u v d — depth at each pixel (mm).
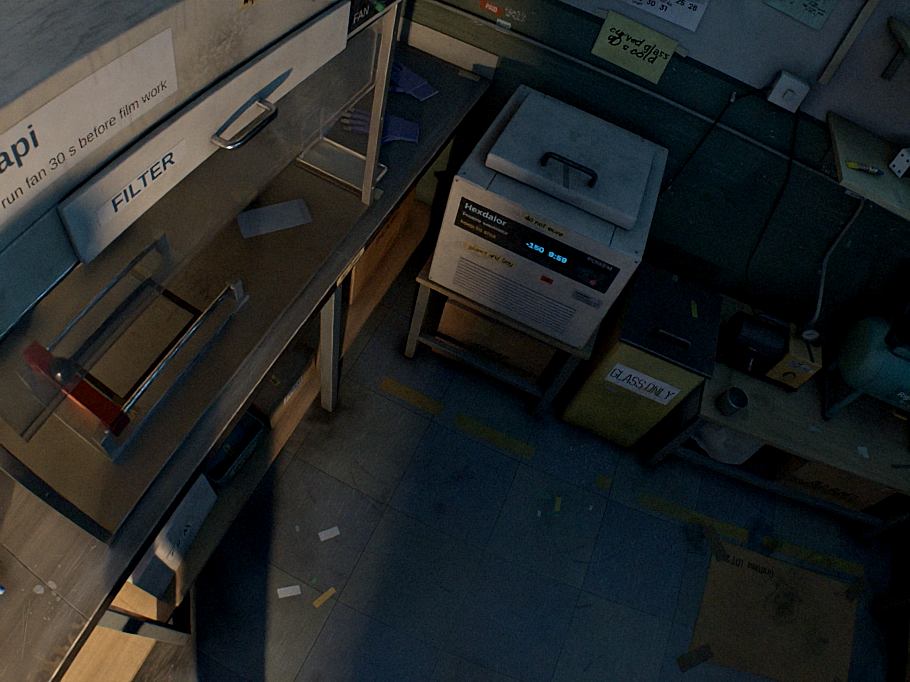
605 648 1321
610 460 1764
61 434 720
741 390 1528
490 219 1353
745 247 1775
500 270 1448
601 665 1282
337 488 1491
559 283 1402
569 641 1320
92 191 429
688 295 1639
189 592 1163
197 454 790
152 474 733
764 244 1742
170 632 943
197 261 1026
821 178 1541
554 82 1674
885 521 1608
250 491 1280
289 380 1405
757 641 1385
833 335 1855
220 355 910
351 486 1507
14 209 360
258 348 953
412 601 1316
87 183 427
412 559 1401
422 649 1228
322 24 700
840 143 1296
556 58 1625
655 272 1673
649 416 1652
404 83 1597
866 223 1565
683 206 1769
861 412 1635
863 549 1666
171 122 504
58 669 486
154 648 1027
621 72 1581
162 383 830
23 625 506
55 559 596
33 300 408
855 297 1730
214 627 1121
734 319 1657
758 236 1733
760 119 1510
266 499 1409
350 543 1389
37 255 399
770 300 1864
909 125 1352
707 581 1514
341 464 1545
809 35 1329
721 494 1748
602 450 1784
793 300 1829
